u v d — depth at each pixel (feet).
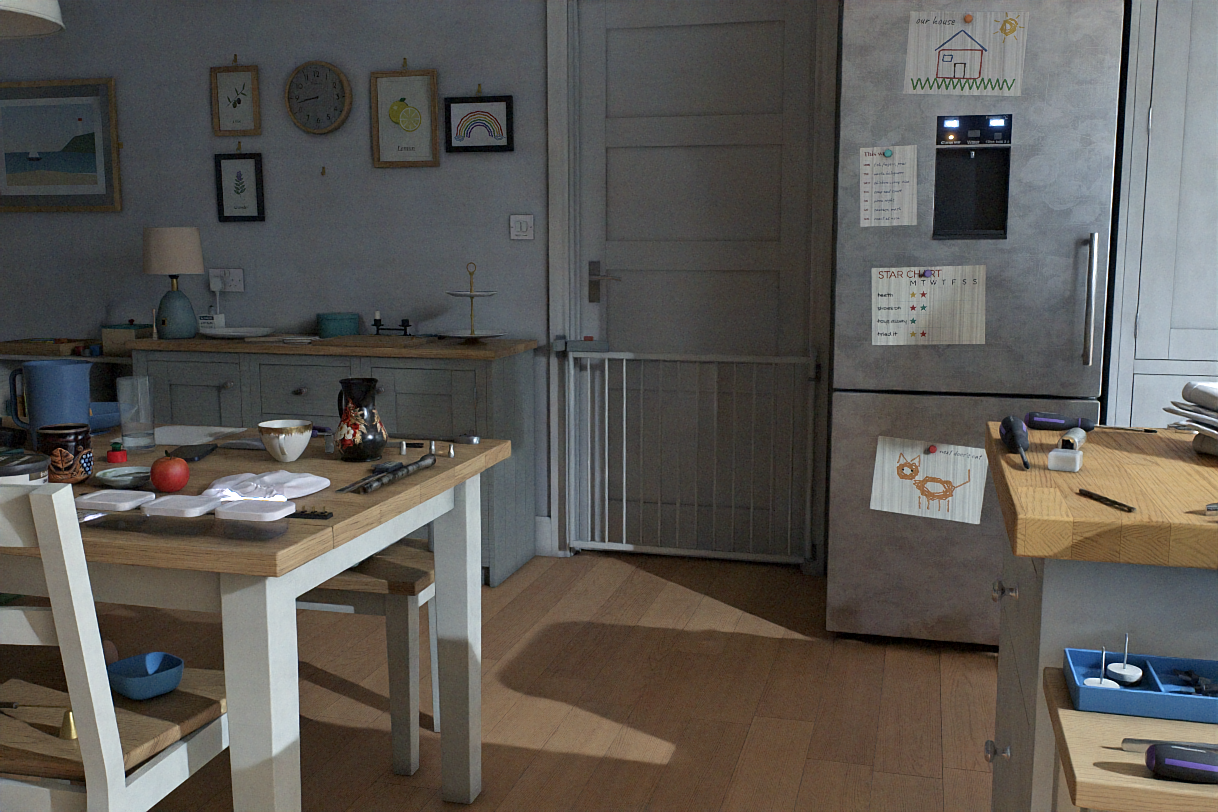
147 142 14.785
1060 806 3.340
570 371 13.506
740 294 13.387
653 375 13.741
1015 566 4.543
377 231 14.129
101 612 11.950
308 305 14.508
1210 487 3.820
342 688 9.935
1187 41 9.828
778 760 8.567
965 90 10.018
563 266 13.534
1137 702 3.069
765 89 13.002
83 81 14.839
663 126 13.309
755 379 12.979
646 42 13.274
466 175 13.736
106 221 15.100
